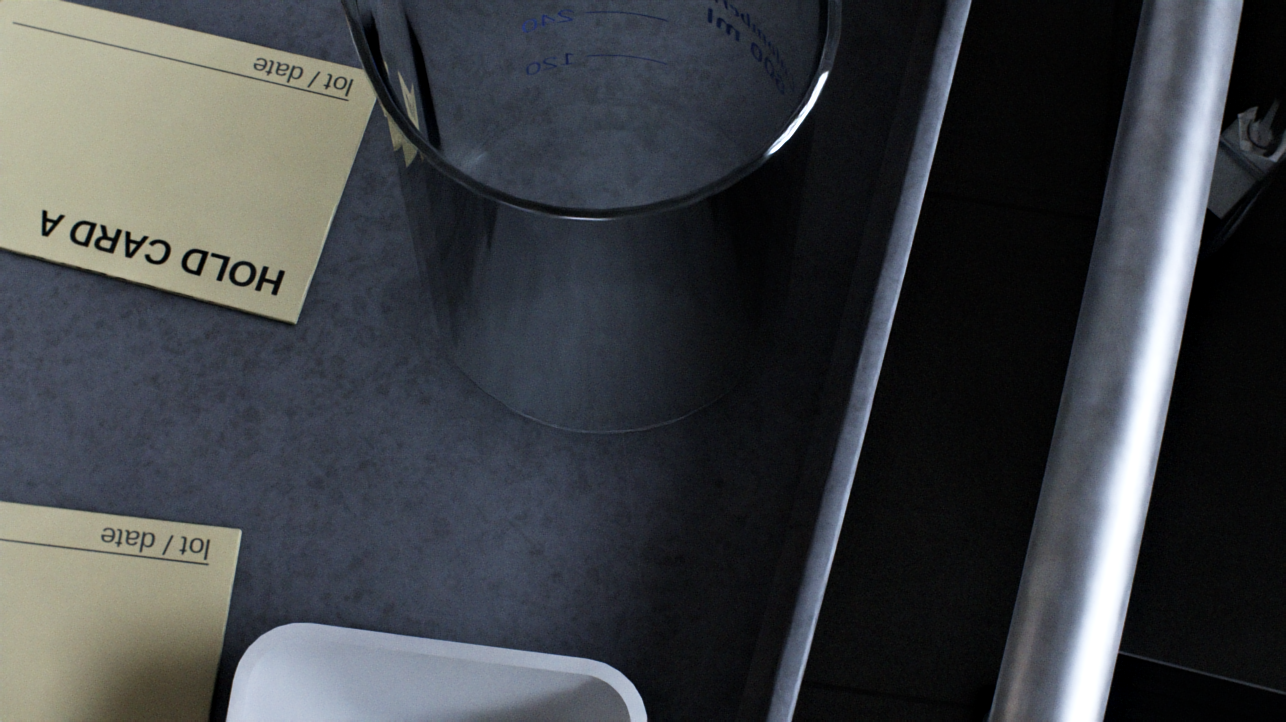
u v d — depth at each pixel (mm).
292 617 546
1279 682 1410
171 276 575
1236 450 1465
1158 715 1155
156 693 537
